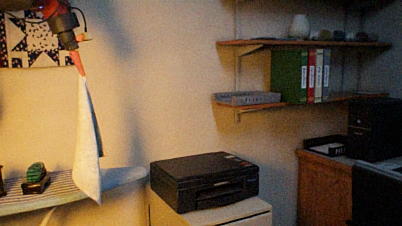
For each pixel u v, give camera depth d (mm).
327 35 2077
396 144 2137
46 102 1599
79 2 1609
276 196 2367
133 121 1811
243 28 2059
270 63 2190
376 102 2037
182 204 1463
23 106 1555
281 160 2344
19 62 1508
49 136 1624
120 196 1832
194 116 1980
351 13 2482
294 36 2011
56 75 1604
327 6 2361
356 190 1649
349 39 2306
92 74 1681
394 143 2126
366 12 2502
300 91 1826
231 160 1682
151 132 1868
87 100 1200
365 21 2516
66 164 1678
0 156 1537
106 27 1683
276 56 1967
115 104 1754
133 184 1858
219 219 1426
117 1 1691
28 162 1595
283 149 2340
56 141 1642
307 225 2395
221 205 1562
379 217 1544
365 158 2049
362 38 2238
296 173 2429
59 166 1664
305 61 1815
